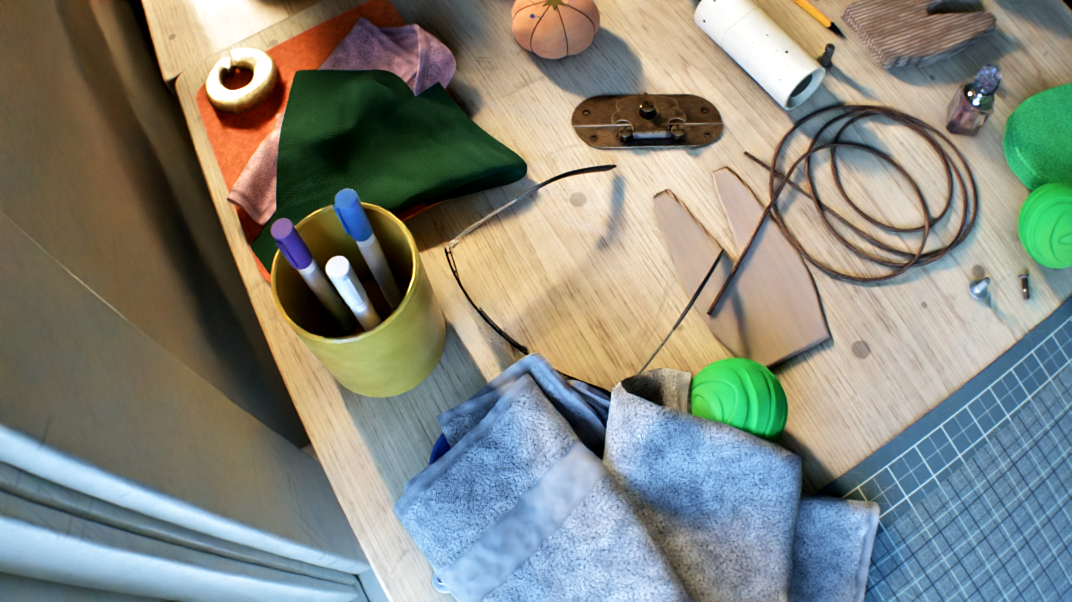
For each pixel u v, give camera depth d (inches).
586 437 18.35
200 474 13.98
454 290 21.48
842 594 17.51
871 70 24.31
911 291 21.22
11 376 8.35
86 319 11.88
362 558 24.49
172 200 26.37
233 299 29.52
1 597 8.87
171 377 15.18
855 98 23.84
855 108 23.69
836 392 20.14
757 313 20.93
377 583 25.10
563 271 21.64
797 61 22.27
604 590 16.08
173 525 13.02
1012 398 19.75
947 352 20.47
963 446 19.29
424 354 19.41
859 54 24.57
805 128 23.38
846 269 21.52
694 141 23.13
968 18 24.63
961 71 24.37
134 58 29.72
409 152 22.48
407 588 18.41
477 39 24.91
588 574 16.33
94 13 24.82
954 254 21.65
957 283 21.28
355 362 17.71
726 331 20.75
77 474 9.45
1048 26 25.41
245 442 18.43
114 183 19.62
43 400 8.99
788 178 22.45
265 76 23.72
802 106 23.71
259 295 21.53
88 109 19.68
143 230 20.73
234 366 24.38
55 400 9.36
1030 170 21.89
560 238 22.03
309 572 20.38
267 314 21.30
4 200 11.69
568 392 17.86
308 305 19.52
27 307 9.69
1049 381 19.89
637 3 25.43
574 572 16.46
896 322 20.86
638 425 17.16
